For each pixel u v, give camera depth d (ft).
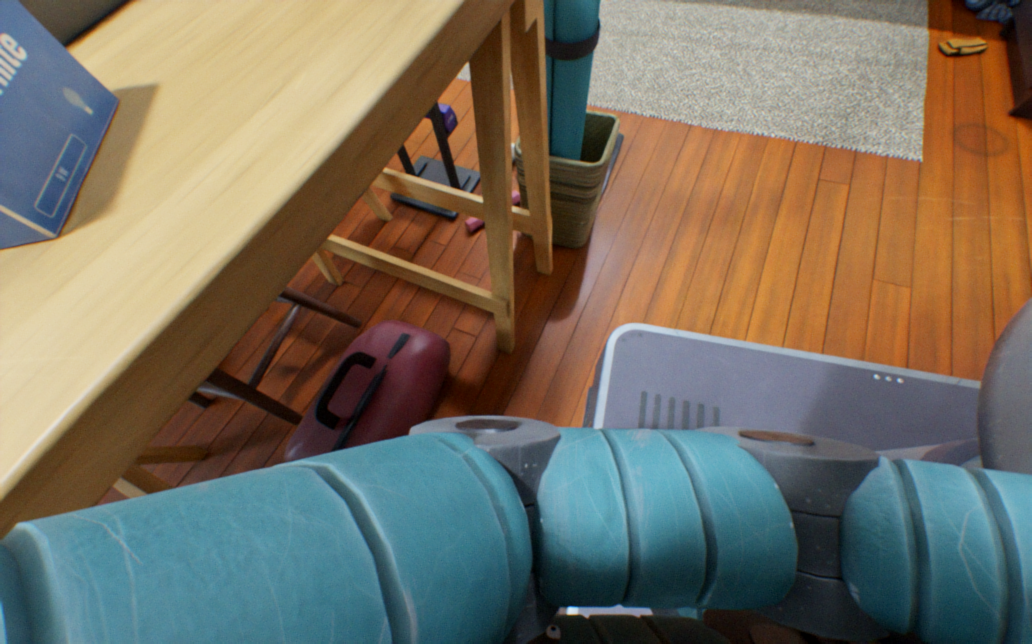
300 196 0.526
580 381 2.851
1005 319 2.805
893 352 2.764
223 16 0.727
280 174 0.522
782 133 3.795
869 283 3.017
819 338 2.853
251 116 0.584
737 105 4.033
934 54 4.122
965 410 1.705
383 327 2.526
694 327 2.974
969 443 0.972
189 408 3.032
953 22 4.336
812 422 1.729
